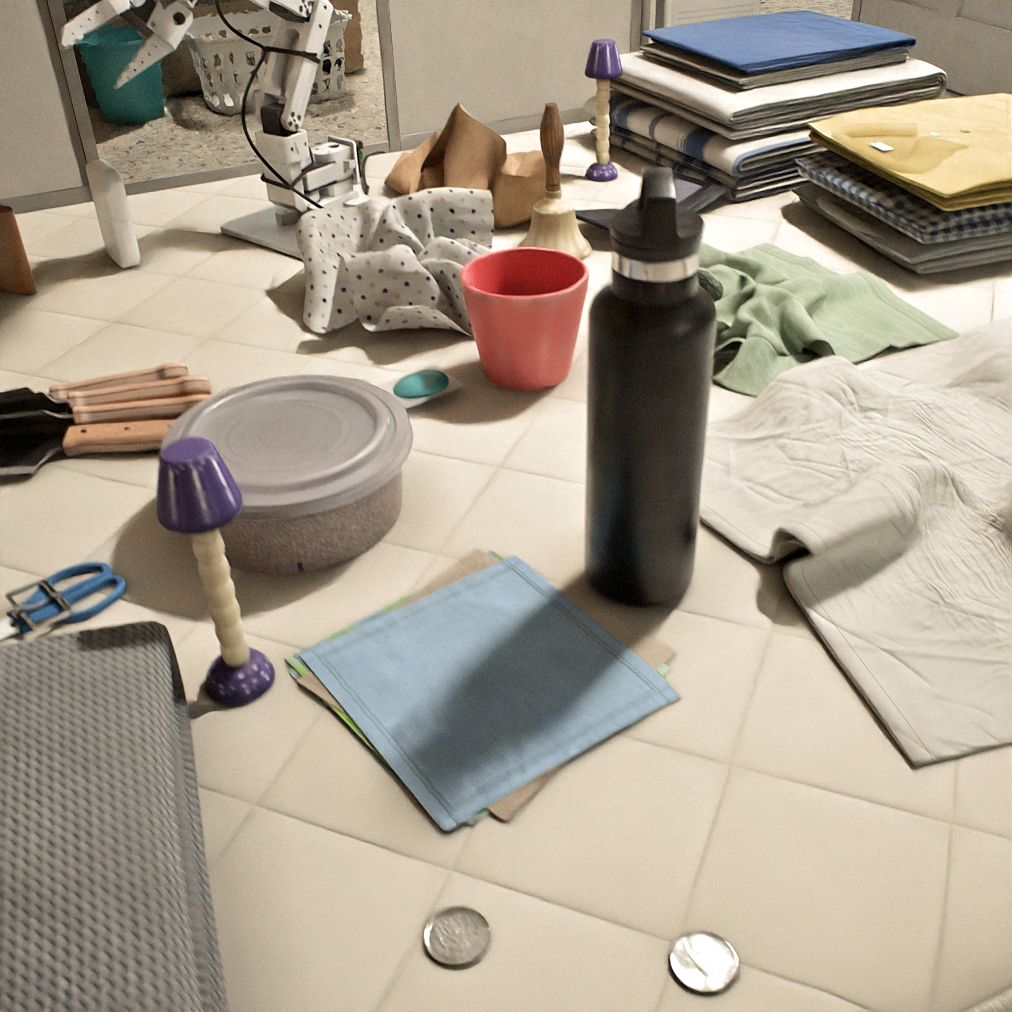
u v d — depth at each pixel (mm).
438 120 3037
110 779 490
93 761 498
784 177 1318
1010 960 503
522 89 3087
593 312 607
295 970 504
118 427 880
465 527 784
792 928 514
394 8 2828
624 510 655
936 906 521
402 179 1343
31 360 1021
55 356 1026
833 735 612
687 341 589
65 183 2735
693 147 1322
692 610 703
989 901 522
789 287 1047
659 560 674
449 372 976
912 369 948
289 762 608
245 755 613
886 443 850
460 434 889
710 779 590
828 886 532
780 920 518
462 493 820
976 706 622
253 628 702
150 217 1325
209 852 560
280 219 1252
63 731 512
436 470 846
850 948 505
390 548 767
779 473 821
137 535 788
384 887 540
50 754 501
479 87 3033
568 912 525
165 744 516
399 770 596
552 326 898
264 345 1031
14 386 980
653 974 497
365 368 987
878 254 1166
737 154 1270
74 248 1250
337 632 692
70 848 458
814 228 1231
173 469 558
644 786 587
